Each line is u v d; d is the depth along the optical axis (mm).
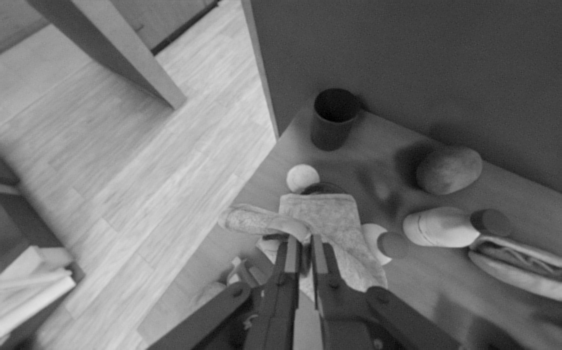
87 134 1622
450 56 254
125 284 1126
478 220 192
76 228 1289
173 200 1318
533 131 270
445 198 327
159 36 1893
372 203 333
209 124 1564
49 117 1740
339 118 383
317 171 366
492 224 186
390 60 302
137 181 1400
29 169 1519
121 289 1116
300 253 117
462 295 272
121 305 1083
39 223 1285
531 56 212
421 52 269
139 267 1158
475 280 277
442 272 285
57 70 2015
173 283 306
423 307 269
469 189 330
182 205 1298
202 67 1857
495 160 339
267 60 467
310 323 272
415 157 362
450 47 246
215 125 1555
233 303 69
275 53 432
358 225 230
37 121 1731
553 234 293
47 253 1127
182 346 56
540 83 226
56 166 1511
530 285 240
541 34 196
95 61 2028
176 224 1248
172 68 1885
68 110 1758
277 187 359
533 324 253
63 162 1522
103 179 1429
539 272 244
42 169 1510
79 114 1726
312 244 107
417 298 274
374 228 233
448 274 283
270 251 131
